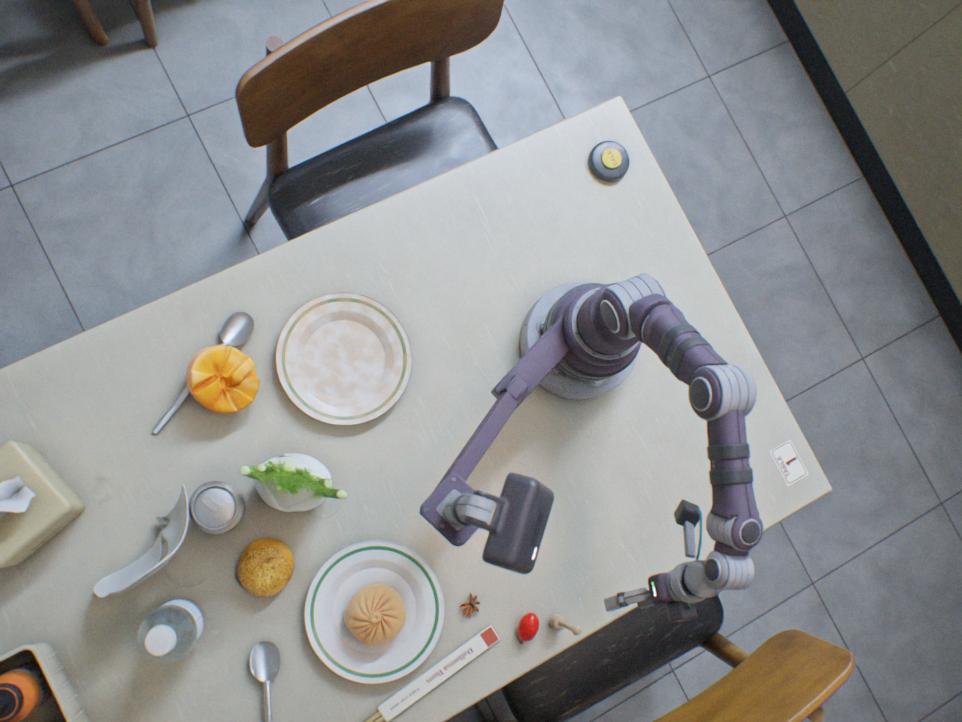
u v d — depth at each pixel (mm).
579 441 1392
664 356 1078
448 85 1725
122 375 1287
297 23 2190
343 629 1286
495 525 911
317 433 1324
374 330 1354
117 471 1267
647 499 1398
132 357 1293
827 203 2377
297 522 1300
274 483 1124
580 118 1473
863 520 2263
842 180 2395
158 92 2105
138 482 1270
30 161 2030
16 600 1220
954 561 2291
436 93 1738
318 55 1394
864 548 2252
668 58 2356
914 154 2217
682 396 1433
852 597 2228
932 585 2271
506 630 1330
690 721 1435
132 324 1300
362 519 1317
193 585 1263
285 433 1315
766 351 2284
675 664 2124
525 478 923
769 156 2367
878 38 2157
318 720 1266
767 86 2397
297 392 1312
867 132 2320
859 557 2247
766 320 2296
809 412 2280
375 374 1347
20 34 2068
